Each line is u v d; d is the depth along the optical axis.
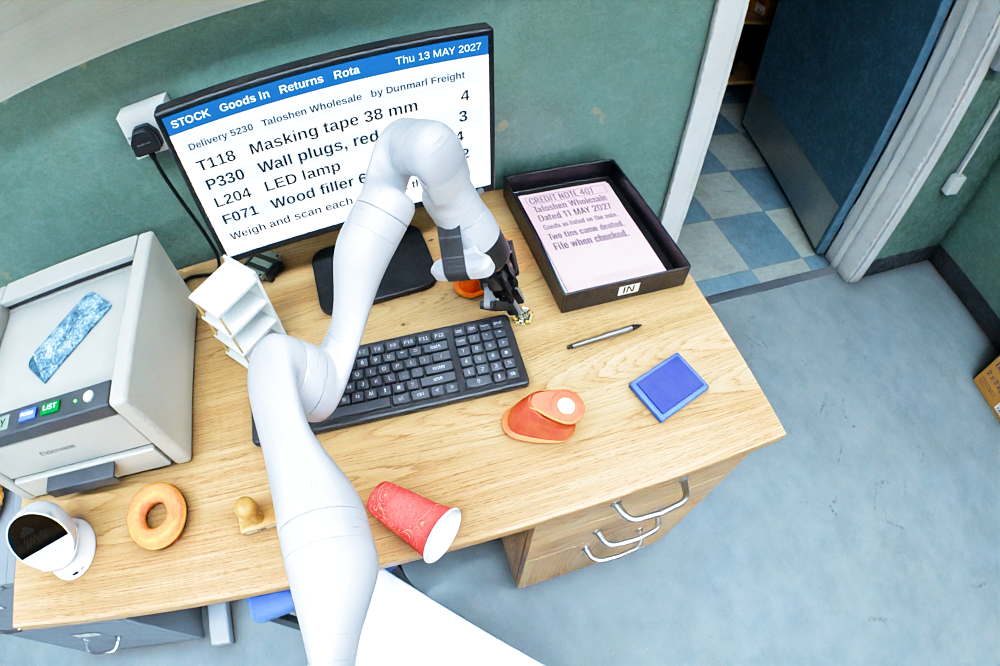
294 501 0.469
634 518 0.790
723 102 2.633
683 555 1.336
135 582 0.648
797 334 1.725
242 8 0.638
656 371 0.797
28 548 0.588
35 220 0.778
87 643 1.041
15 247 0.801
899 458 1.430
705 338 0.845
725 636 1.203
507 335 0.841
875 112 1.428
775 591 1.253
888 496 1.364
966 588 1.159
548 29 0.801
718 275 1.888
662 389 0.779
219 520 0.703
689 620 1.237
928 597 1.170
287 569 0.448
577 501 0.705
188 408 0.783
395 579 0.726
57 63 0.586
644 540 1.240
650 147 1.076
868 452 1.454
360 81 0.657
